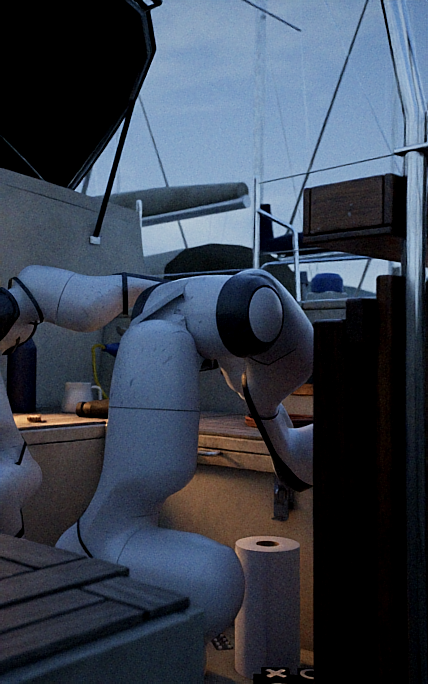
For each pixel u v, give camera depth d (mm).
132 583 596
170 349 900
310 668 1390
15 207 2599
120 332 2667
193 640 556
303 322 1086
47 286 1479
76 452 1970
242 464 1695
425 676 795
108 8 2426
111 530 900
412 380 798
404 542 802
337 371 813
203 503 1795
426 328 860
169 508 1869
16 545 713
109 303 1494
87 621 512
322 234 861
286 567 1450
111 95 2760
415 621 794
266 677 1350
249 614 1451
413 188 802
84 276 1507
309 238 871
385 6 830
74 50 2667
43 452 1897
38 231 2665
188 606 566
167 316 970
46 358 2684
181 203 7732
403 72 813
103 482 907
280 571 1444
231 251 7631
